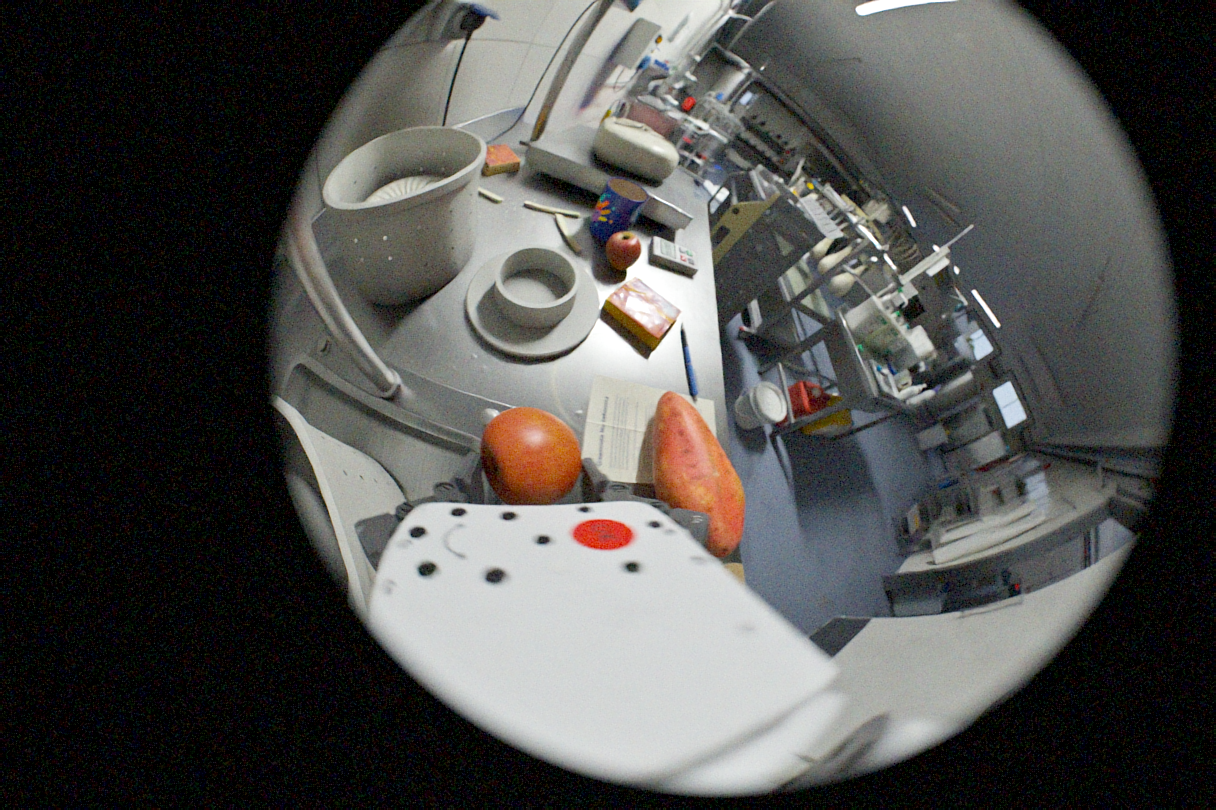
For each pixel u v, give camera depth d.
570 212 0.385
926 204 5.031
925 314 3.069
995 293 4.094
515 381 0.220
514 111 0.364
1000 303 4.065
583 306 0.310
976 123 1.226
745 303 1.476
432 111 0.127
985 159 1.582
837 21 1.267
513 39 0.152
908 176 4.658
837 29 1.445
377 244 0.080
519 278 0.263
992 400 4.873
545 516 0.060
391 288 0.120
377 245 0.080
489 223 0.270
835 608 1.084
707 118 3.098
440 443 0.124
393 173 0.097
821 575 1.210
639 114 1.413
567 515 0.065
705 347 0.435
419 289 0.156
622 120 0.407
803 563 1.203
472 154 0.166
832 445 2.050
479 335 0.205
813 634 0.861
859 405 1.282
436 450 0.123
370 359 0.074
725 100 3.106
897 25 0.768
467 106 0.206
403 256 0.115
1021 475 2.064
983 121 1.099
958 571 0.991
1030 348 3.225
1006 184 1.521
